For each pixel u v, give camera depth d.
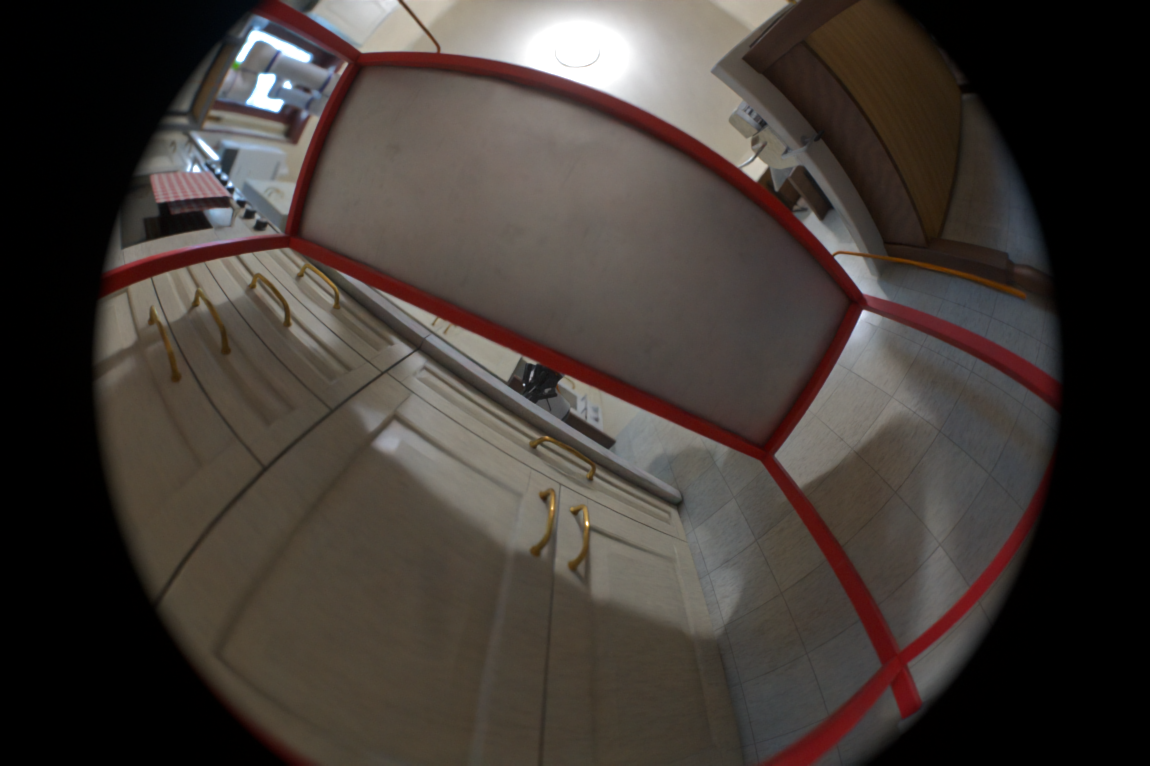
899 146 0.222
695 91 1.791
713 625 0.446
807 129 0.369
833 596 0.281
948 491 0.177
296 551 0.174
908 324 0.287
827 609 0.273
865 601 0.183
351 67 0.230
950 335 0.188
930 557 0.153
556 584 0.370
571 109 0.331
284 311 0.349
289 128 1.183
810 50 0.182
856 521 0.333
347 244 0.401
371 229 0.395
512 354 1.594
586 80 1.806
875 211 0.397
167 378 0.109
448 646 0.207
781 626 0.324
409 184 0.370
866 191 0.378
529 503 0.483
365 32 0.804
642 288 0.440
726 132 1.947
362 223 0.389
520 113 0.332
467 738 0.118
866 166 0.319
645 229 0.405
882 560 0.239
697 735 0.185
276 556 0.150
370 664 0.136
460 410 0.563
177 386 0.123
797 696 0.181
